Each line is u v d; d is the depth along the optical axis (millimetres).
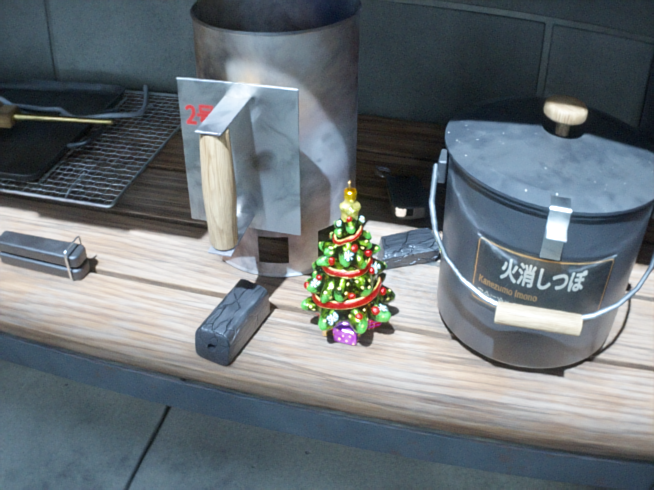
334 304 667
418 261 791
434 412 634
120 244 822
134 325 718
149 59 1146
